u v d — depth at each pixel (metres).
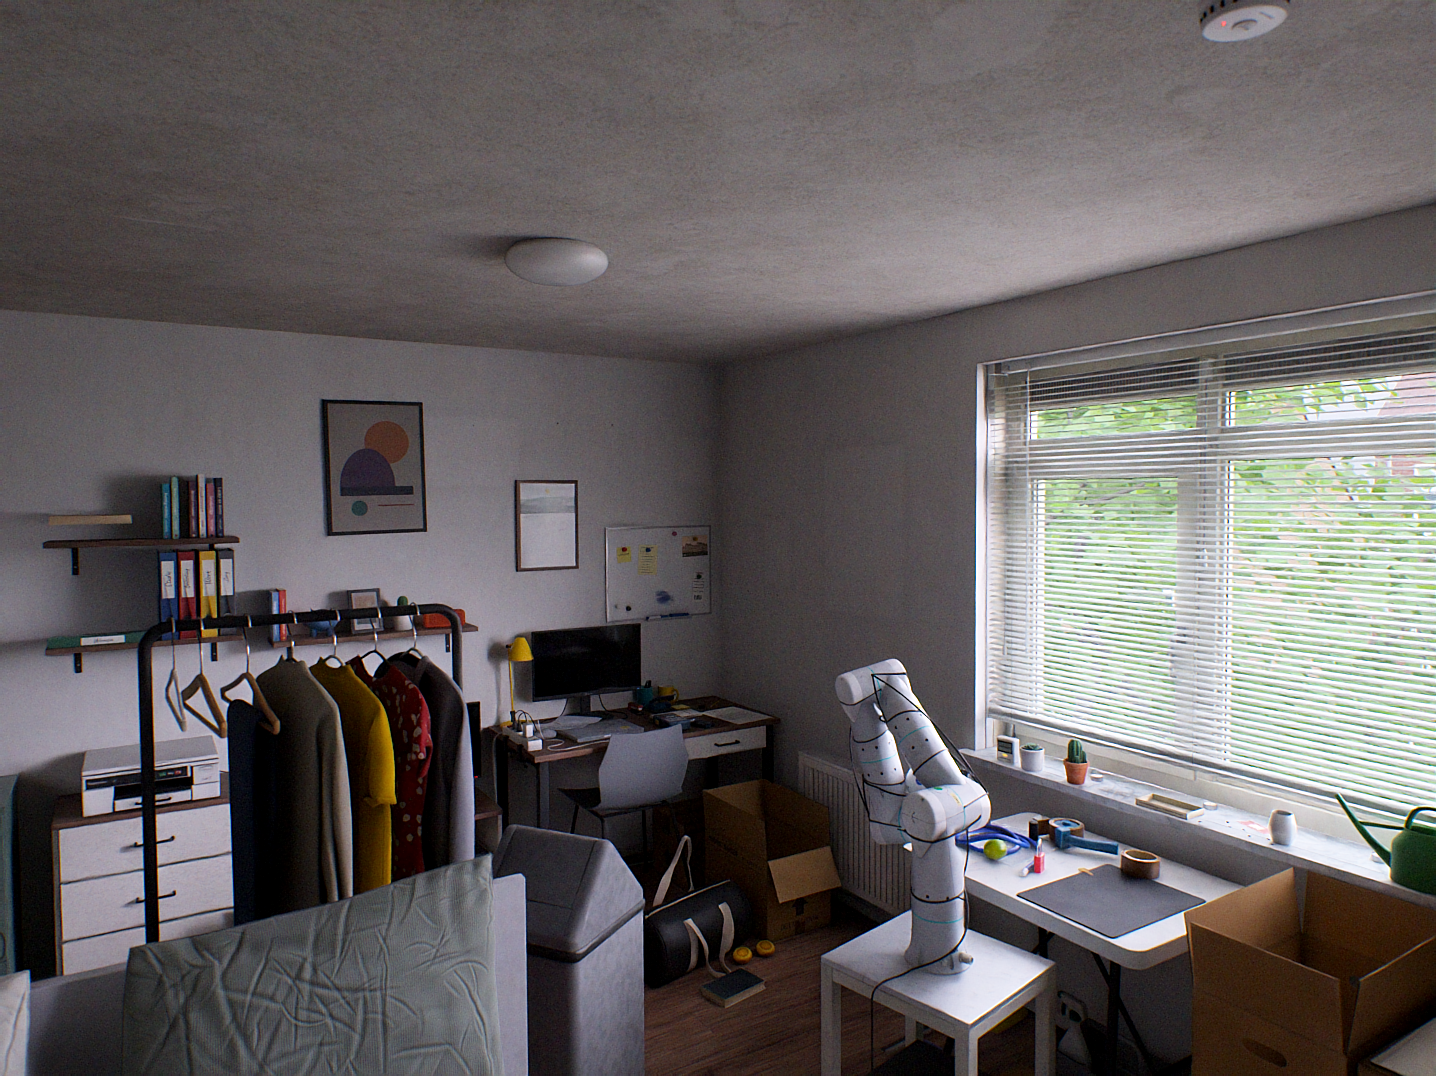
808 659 4.307
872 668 2.566
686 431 4.791
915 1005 2.149
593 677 4.427
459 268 2.770
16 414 3.360
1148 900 2.449
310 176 1.970
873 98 1.598
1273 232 2.441
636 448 4.646
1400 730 2.340
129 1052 1.530
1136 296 2.856
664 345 4.213
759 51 1.427
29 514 3.388
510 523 4.322
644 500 4.678
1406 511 2.323
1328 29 1.371
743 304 3.317
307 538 3.873
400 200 2.132
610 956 2.545
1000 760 3.320
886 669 2.563
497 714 4.316
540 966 2.430
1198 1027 2.134
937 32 1.372
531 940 2.439
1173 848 2.798
